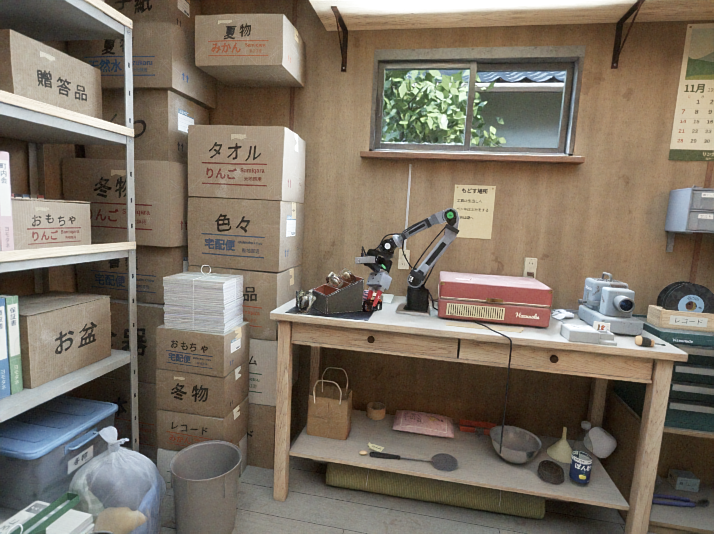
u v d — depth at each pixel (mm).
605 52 1728
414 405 2063
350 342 1542
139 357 1842
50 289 1812
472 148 1922
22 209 1279
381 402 2094
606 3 1563
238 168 1724
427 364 2027
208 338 1581
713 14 1602
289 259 1856
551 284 1876
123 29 1512
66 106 1413
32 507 1211
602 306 1528
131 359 1679
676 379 1522
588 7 1599
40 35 1562
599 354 1383
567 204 1824
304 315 1527
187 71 1795
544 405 1944
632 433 1639
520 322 1514
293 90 1989
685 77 1682
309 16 1937
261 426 1842
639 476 1395
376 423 1925
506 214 1877
